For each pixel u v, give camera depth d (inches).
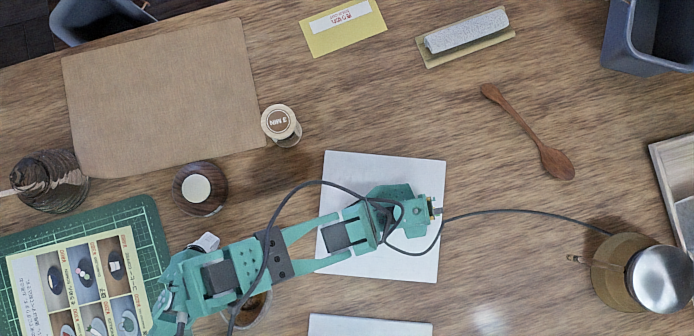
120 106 33.89
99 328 32.96
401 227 32.26
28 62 34.23
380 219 30.37
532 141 33.97
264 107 34.06
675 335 33.16
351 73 34.22
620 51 30.90
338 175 33.32
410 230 32.51
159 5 45.17
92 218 33.46
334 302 33.26
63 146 33.86
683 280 28.60
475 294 33.31
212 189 32.49
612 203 33.72
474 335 33.14
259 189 33.72
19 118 33.98
